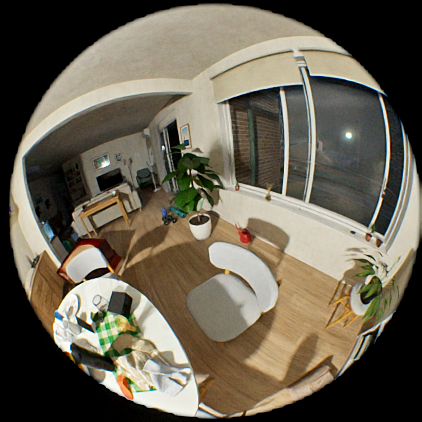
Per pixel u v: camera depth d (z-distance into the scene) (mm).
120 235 2201
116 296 397
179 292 1188
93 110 1027
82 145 2285
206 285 805
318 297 826
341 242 825
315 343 412
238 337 718
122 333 274
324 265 1043
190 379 145
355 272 675
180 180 1474
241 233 1762
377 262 414
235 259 699
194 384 124
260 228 1728
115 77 592
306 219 1123
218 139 1653
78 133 1397
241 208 1884
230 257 715
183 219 2512
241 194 1733
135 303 436
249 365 447
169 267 1507
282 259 1404
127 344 230
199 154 2152
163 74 1009
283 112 920
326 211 996
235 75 902
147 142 4682
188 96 1655
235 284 788
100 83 515
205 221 1876
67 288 820
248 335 720
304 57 279
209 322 563
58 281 631
